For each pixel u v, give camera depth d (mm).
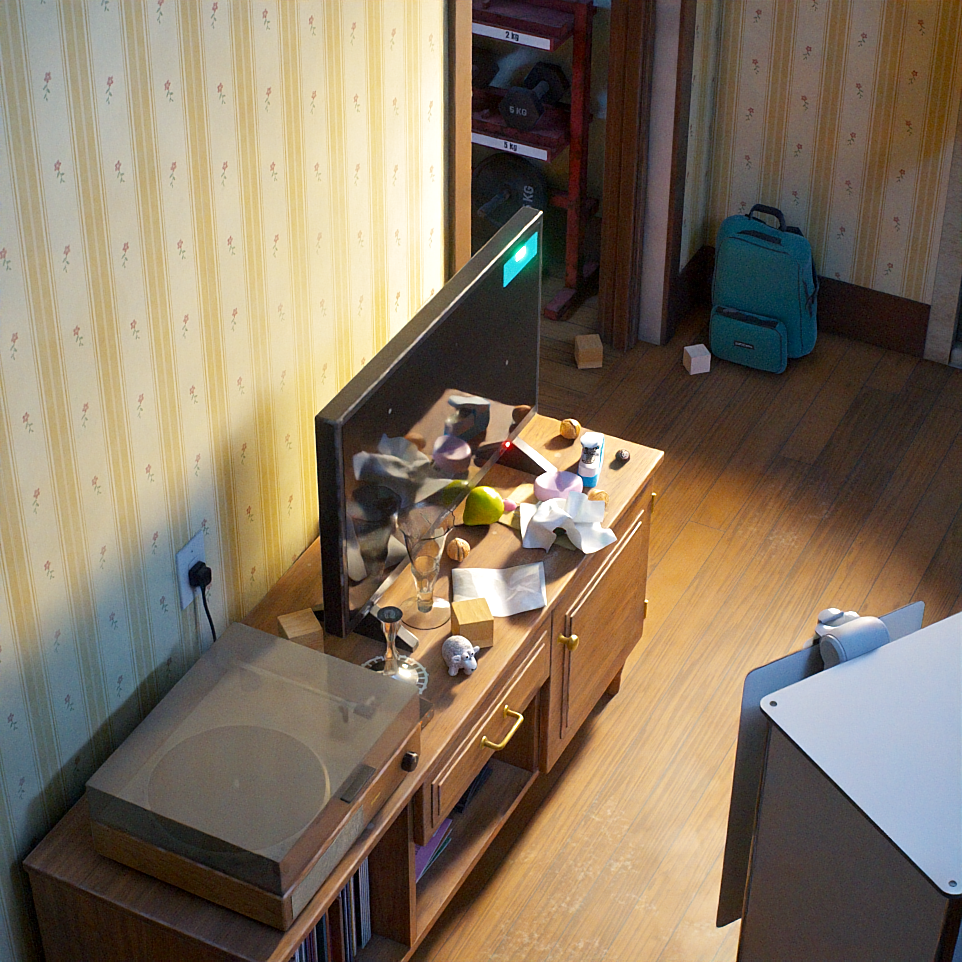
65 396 3063
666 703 4422
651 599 4685
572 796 4209
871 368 5402
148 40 2993
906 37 4978
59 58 2814
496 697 3649
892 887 3000
